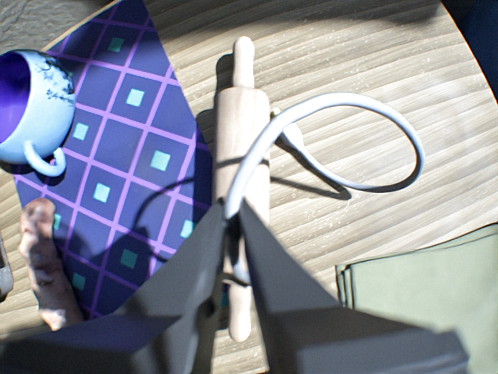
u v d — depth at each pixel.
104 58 0.252
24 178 0.260
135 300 0.062
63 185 0.254
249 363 0.237
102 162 0.250
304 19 0.237
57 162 0.233
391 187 0.194
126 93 0.249
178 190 0.242
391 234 0.228
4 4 0.192
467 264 0.213
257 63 0.241
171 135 0.244
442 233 0.223
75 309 0.228
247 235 0.084
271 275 0.068
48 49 0.264
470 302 0.210
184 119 0.243
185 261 0.075
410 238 0.226
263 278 0.068
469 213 0.220
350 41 0.233
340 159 0.233
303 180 0.235
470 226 0.220
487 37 0.417
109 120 0.250
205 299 0.075
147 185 0.245
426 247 0.223
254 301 0.089
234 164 0.197
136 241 0.245
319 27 0.236
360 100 0.110
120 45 0.251
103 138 0.250
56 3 0.231
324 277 0.232
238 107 0.199
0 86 0.230
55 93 0.209
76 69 0.256
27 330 0.262
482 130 0.219
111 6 0.254
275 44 0.239
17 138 0.196
